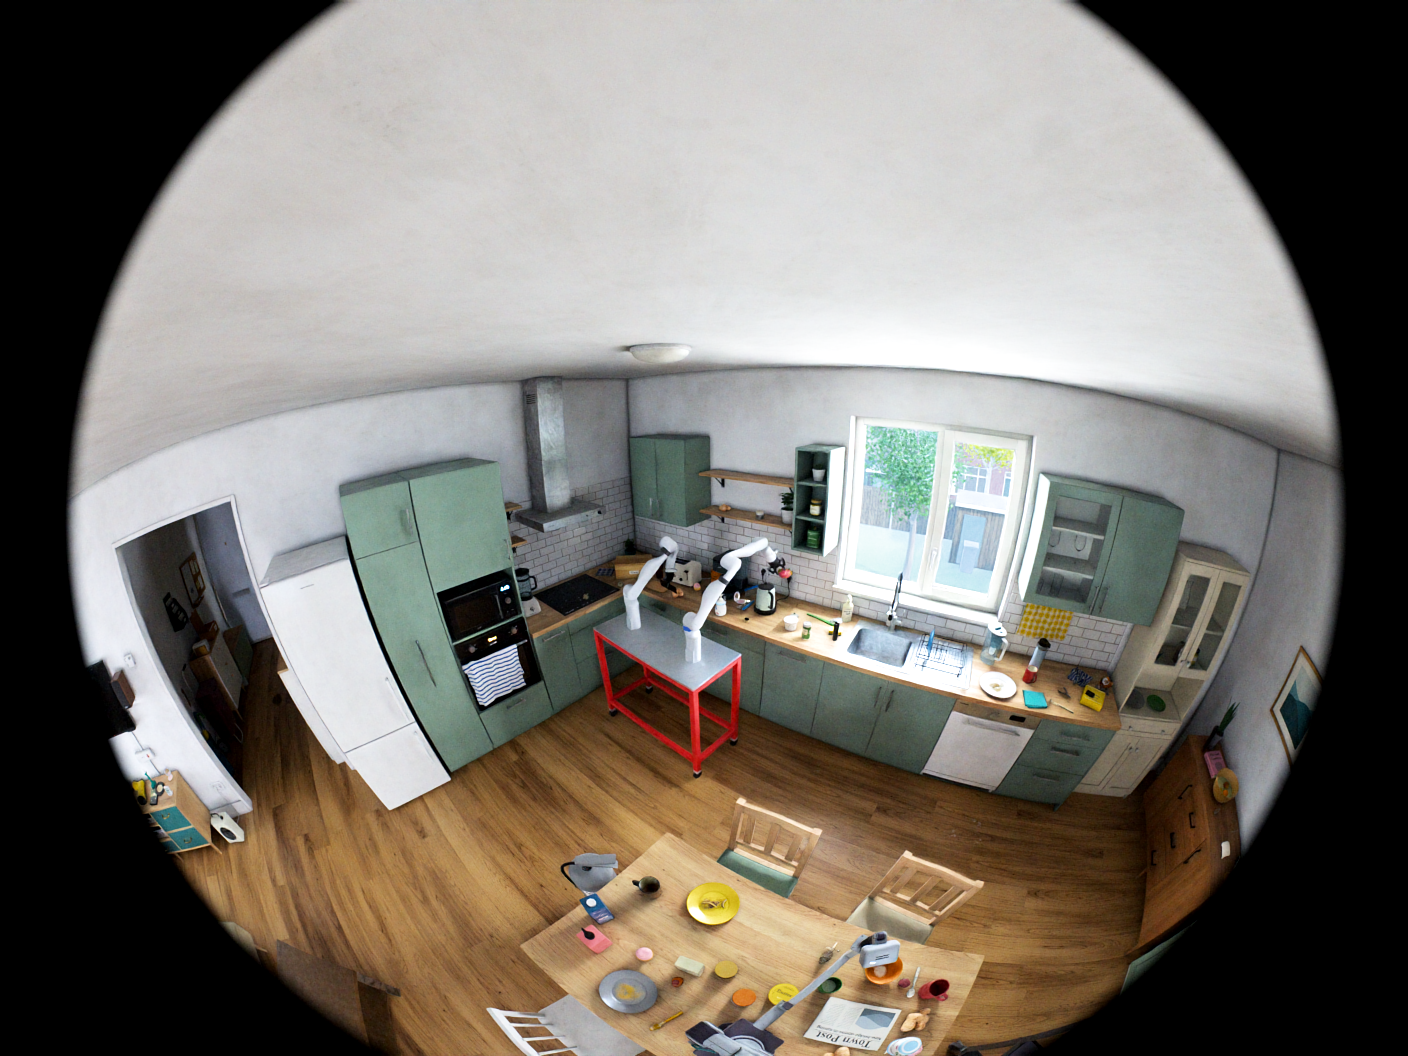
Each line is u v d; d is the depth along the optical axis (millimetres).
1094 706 1349
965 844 1477
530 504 3077
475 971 699
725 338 1477
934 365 1865
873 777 2212
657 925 873
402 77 73
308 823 1095
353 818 1368
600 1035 408
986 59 70
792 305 911
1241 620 709
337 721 1370
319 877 747
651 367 2664
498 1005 526
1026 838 1321
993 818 1587
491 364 1678
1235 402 398
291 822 998
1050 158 142
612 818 1980
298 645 1220
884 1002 423
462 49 74
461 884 1252
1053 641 1874
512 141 205
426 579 1922
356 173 152
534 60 111
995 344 1029
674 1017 465
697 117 210
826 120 201
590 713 2962
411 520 1811
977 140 168
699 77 157
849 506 2760
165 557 1049
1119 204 139
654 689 3305
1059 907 693
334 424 1697
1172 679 1169
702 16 90
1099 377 1066
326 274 307
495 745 2435
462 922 994
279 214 129
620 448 3782
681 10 84
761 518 2960
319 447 1636
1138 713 1190
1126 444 1374
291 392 985
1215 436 859
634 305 901
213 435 944
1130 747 1171
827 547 2581
